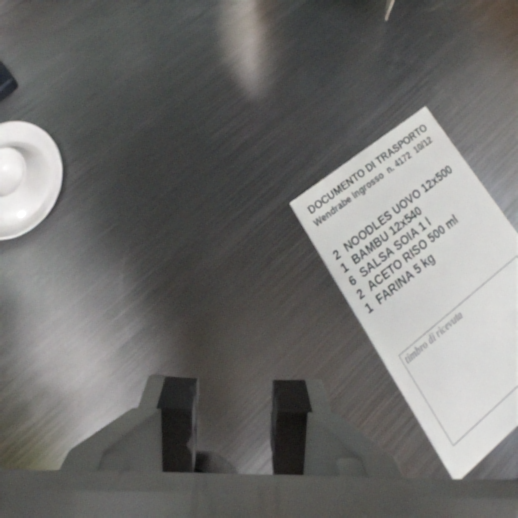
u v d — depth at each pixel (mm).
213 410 314
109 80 387
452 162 371
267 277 342
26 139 362
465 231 355
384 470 93
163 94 384
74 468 90
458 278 344
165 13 408
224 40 402
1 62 376
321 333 331
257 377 321
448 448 310
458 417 316
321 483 78
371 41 406
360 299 337
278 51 400
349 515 72
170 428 113
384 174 367
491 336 332
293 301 337
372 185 364
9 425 308
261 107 383
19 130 361
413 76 396
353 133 379
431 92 392
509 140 381
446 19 415
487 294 341
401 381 321
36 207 347
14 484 75
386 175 366
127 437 101
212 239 349
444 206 360
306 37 405
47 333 326
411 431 314
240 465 305
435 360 326
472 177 368
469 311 337
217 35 403
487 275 345
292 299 338
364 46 404
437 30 411
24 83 384
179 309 333
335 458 104
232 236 350
